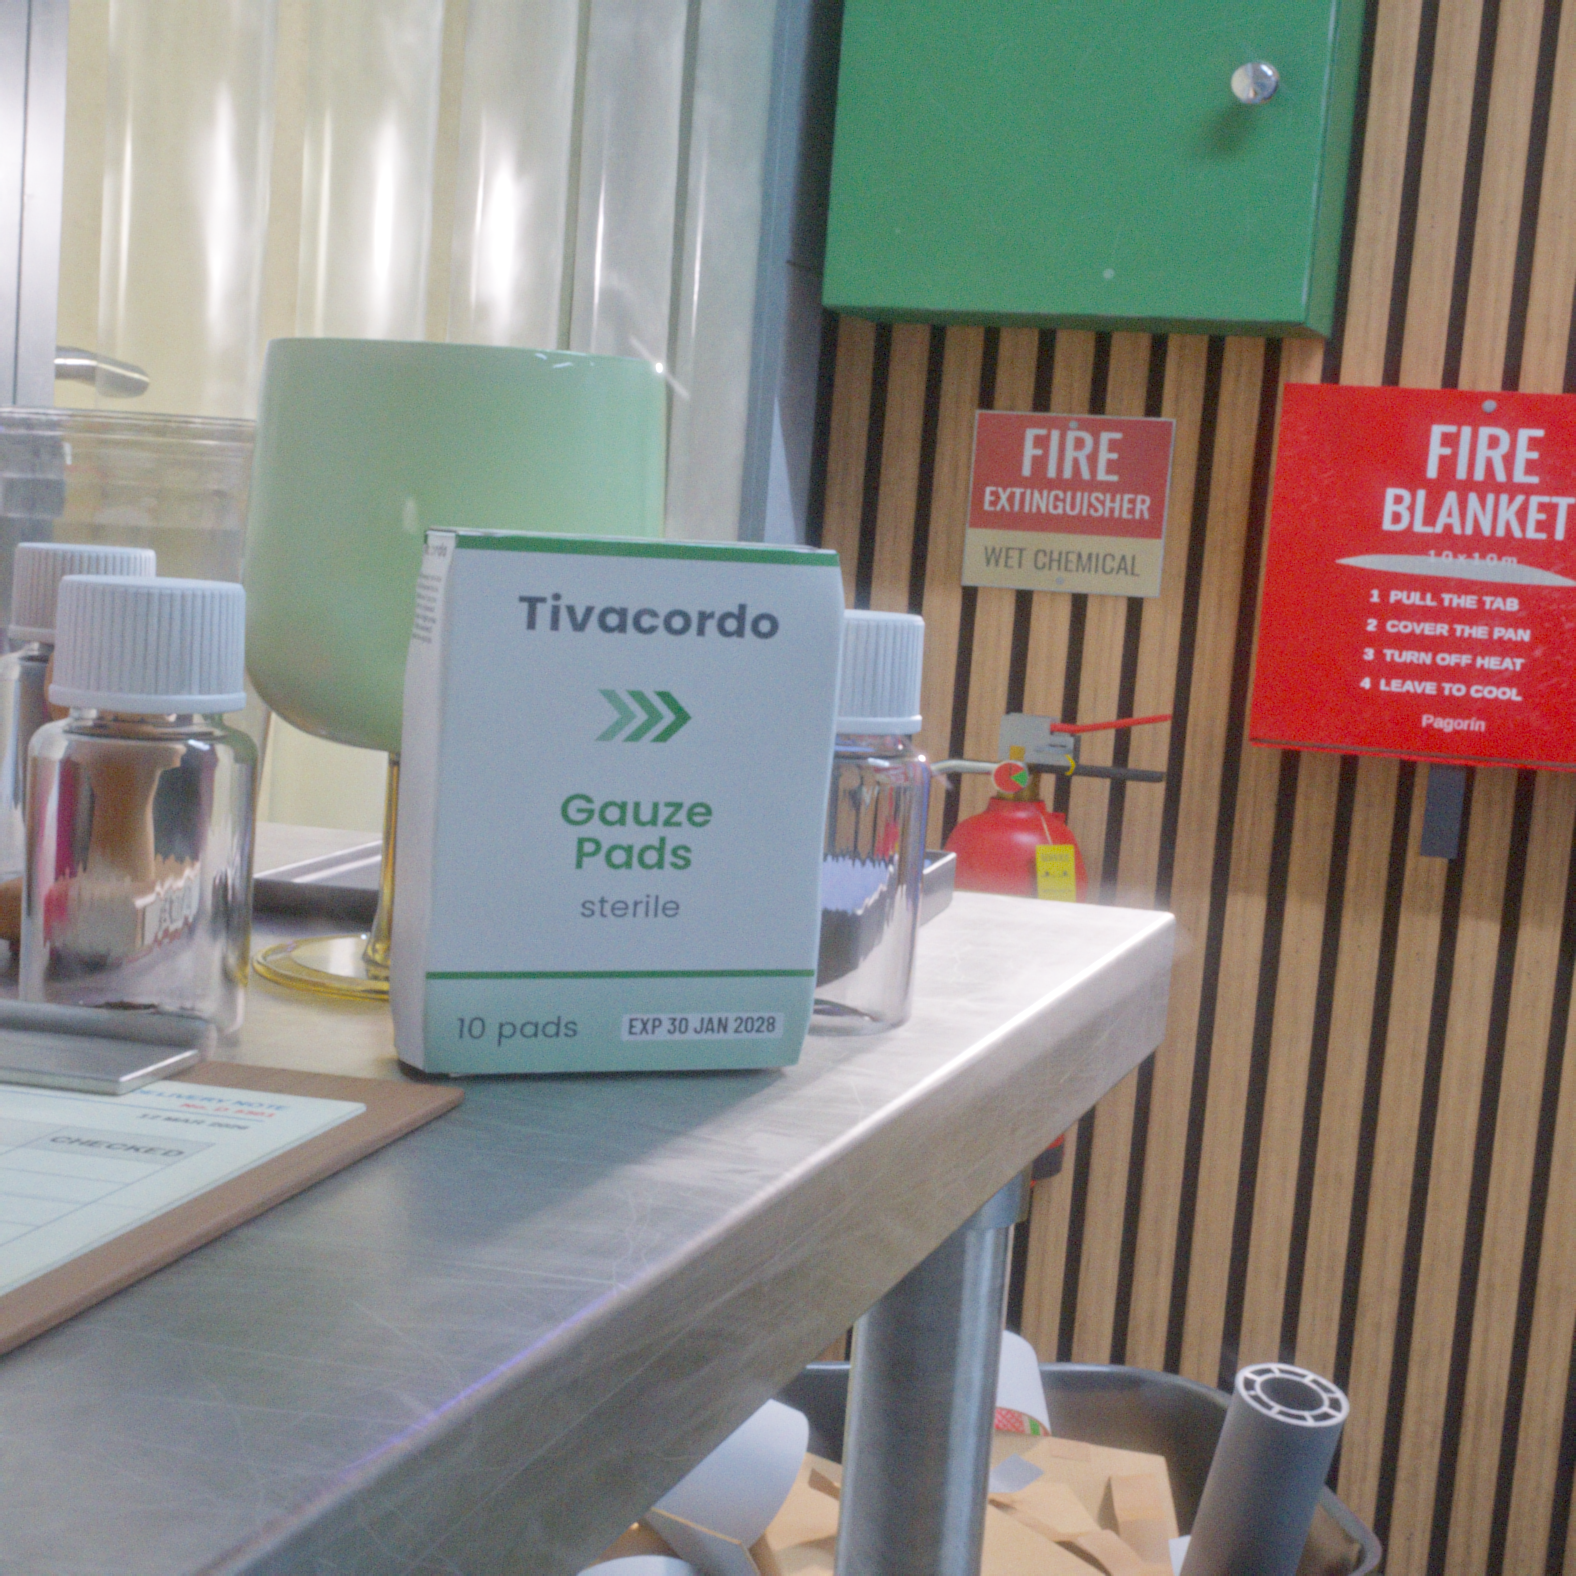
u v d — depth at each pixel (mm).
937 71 1935
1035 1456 1288
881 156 1954
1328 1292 2086
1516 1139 2031
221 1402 301
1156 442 2054
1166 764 2081
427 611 465
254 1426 294
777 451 2061
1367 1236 2072
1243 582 2059
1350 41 1927
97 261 1389
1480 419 1916
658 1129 442
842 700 517
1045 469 2082
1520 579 1919
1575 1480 2045
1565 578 1910
